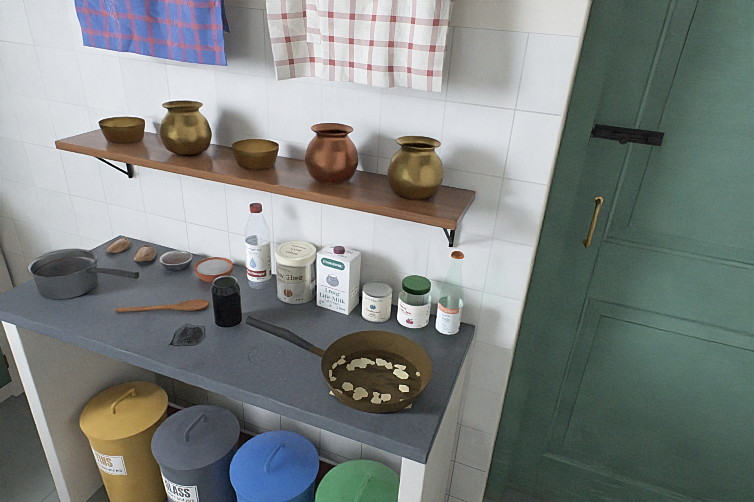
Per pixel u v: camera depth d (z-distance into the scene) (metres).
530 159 1.133
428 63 1.010
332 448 1.762
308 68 1.144
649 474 1.620
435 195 1.162
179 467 1.435
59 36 1.454
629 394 1.532
